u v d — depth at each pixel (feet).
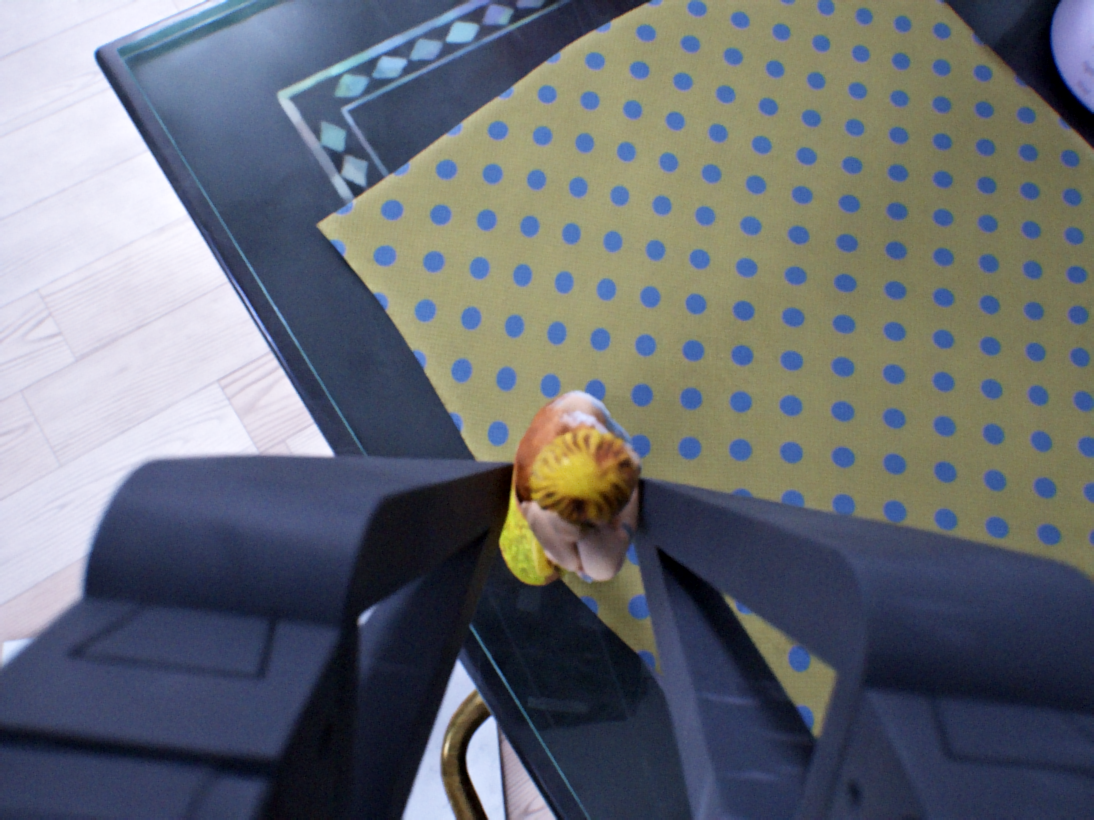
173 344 3.047
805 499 0.721
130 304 3.071
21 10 3.351
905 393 0.758
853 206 0.806
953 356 0.773
